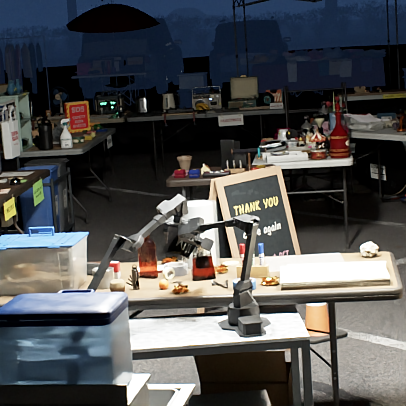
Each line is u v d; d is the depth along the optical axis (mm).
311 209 11204
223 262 5632
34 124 13778
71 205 10830
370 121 11131
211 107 14045
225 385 5401
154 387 3484
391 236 9719
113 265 5455
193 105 14043
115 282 5159
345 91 11958
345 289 4996
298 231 10183
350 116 11205
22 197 10183
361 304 7643
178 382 6299
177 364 6617
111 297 3051
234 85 14178
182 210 5006
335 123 9076
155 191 12935
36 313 2945
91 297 3061
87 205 12292
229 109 13875
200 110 13994
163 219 4957
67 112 12298
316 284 5035
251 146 16412
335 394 5108
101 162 15737
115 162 15641
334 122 10025
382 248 9283
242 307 4831
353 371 6291
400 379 6111
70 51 48402
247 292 4864
